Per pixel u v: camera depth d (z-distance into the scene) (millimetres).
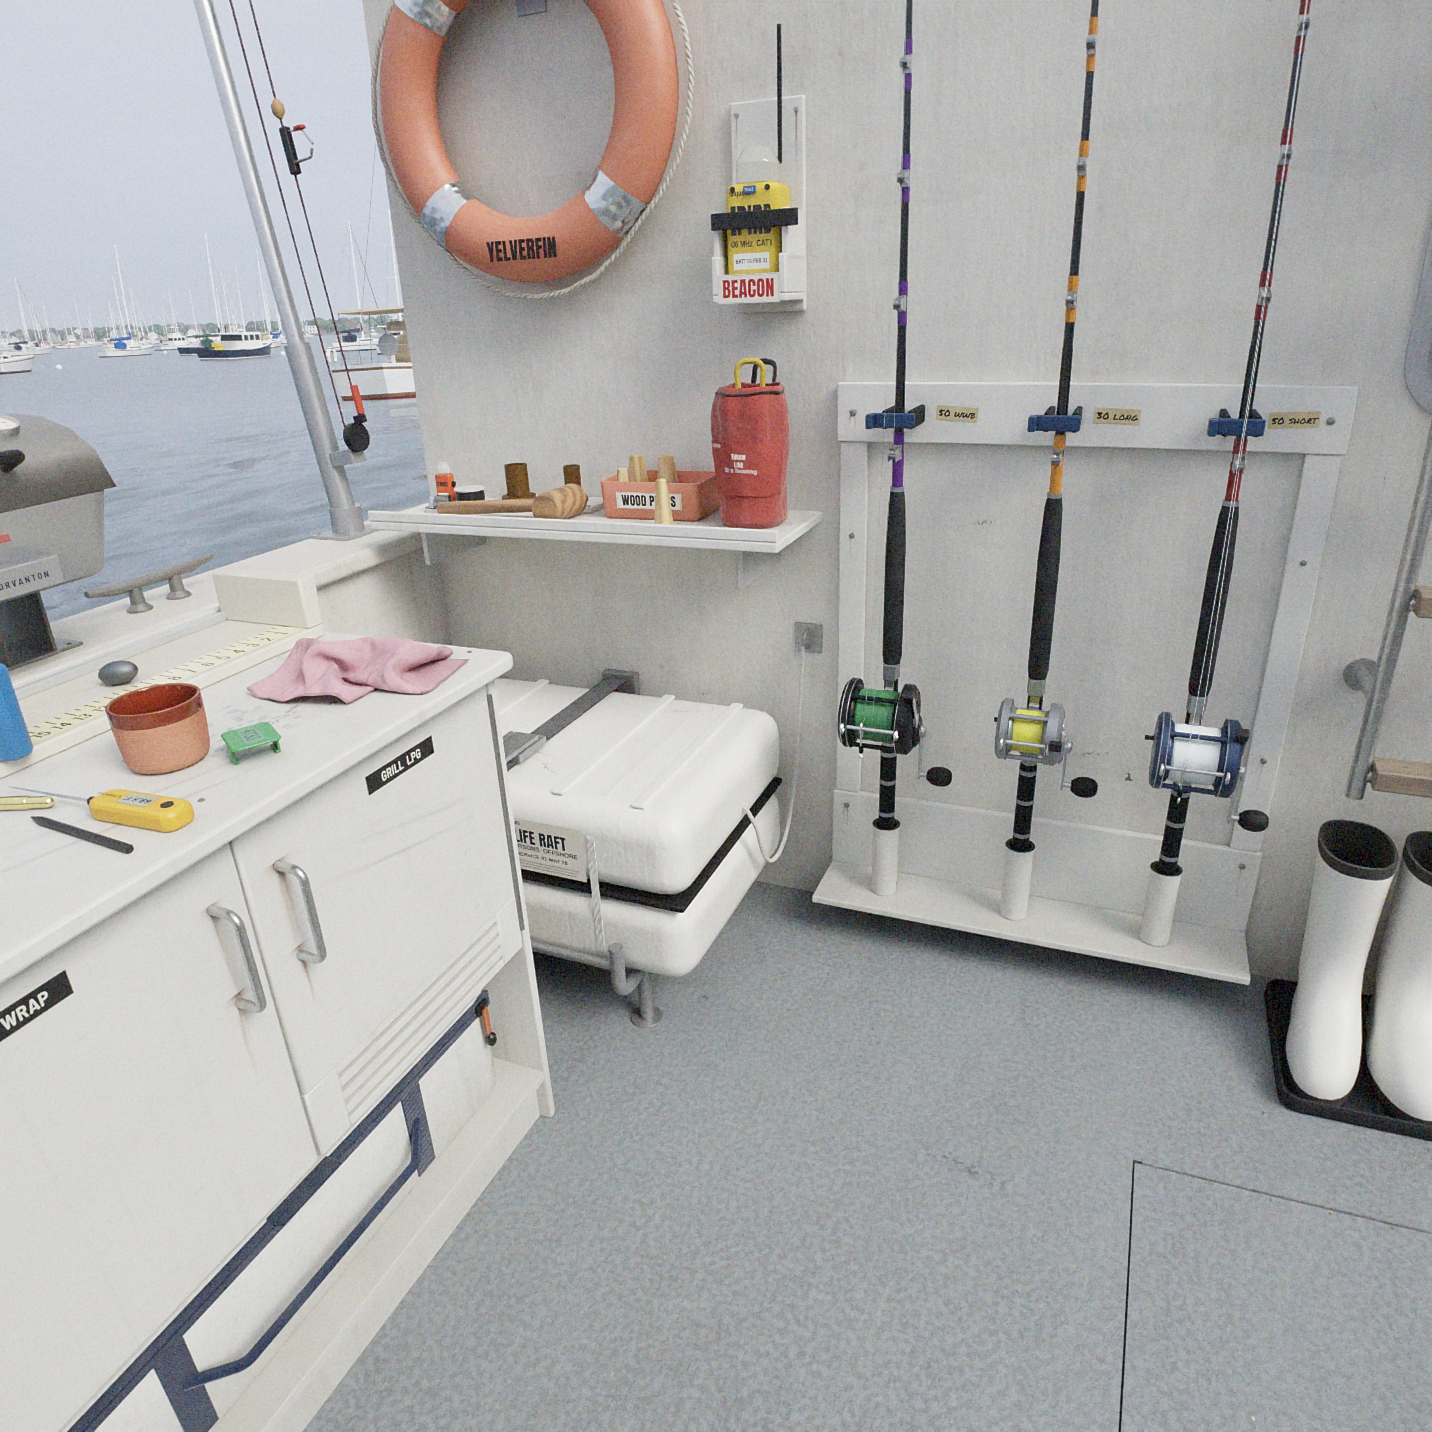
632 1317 1264
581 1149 1526
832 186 1597
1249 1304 1233
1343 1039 1529
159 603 1656
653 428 1888
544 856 1665
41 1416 796
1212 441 1508
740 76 1585
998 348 1595
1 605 1435
